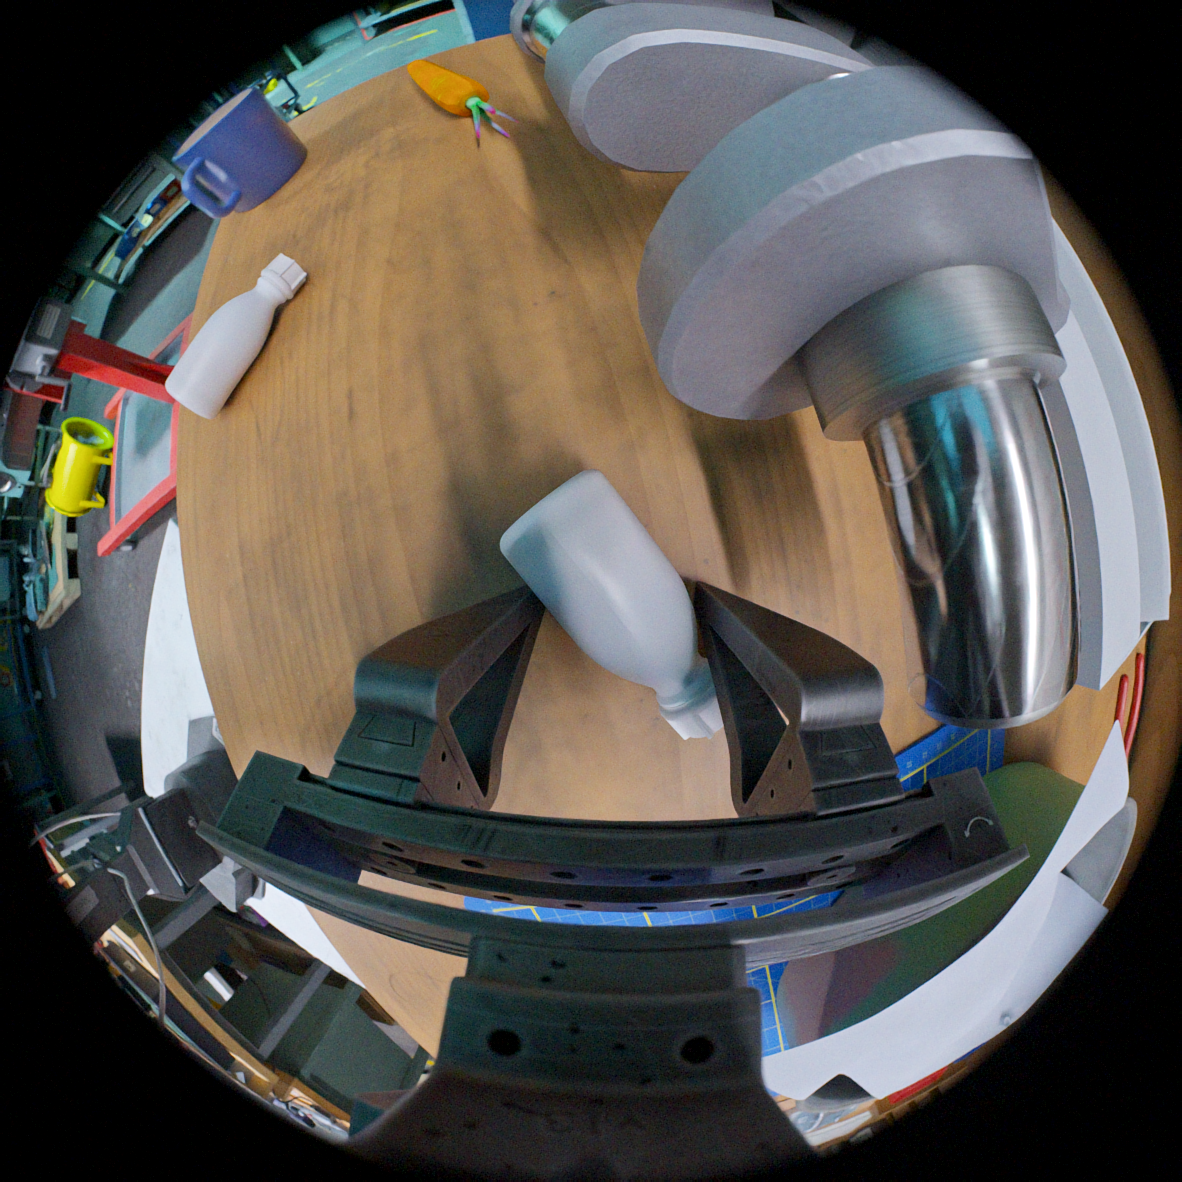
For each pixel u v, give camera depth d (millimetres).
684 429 150
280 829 54
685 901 66
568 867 53
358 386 156
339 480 158
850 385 54
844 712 67
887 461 60
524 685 157
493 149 146
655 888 68
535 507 111
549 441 153
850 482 147
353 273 154
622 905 68
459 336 153
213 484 163
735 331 55
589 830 61
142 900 526
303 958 993
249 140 94
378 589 159
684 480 151
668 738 155
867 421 62
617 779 157
